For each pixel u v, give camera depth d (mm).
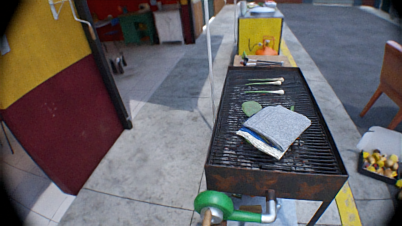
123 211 1380
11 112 982
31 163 1827
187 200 1428
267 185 657
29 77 1092
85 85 1588
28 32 1042
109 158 1837
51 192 1530
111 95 1903
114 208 1403
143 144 1965
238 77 1356
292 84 1104
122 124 2145
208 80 3035
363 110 1983
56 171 1320
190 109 2414
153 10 4774
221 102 1012
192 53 4163
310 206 1291
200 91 2768
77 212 1377
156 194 1487
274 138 683
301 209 1283
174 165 1712
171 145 1921
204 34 5440
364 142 1500
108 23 5203
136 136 2076
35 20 1076
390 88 1610
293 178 608
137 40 4953
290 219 1042
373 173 1364
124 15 4566
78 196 1497
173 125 2179
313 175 581
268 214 594
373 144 1466
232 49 4165
